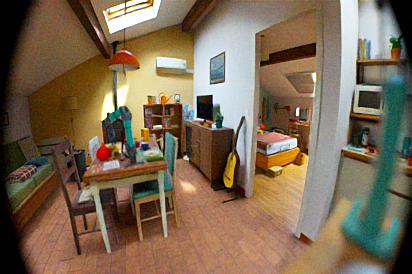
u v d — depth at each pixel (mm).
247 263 1296
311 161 1370
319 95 1246
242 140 2393
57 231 1344
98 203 1177
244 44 2151
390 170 249
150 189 1511
